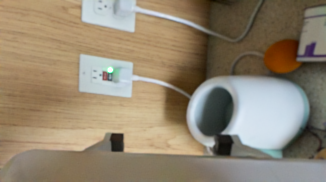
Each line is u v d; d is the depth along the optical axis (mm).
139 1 602
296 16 500
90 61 556
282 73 511
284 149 501
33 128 520
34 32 523
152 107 612
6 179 160
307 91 476
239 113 434
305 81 479
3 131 501
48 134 530
